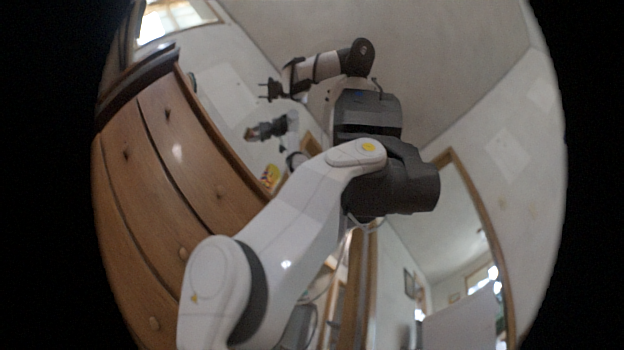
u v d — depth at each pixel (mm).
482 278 2388
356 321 1100
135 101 176
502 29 620
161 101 279
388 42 1403
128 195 127
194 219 308
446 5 940
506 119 828
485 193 855
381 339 1215
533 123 418
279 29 1522
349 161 306
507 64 826
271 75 1662
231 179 460
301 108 1889
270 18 1454
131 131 156
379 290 1594
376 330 1236
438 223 2475
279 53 1677
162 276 162
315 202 271
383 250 2076
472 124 1309
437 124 1688
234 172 498
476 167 1054
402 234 2767
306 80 552
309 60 532
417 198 325
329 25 1438
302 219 258
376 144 350
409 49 1375
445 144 1580
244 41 1480
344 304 1262
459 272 3261
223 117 962
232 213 419
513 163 640
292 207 275
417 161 349
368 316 1105
